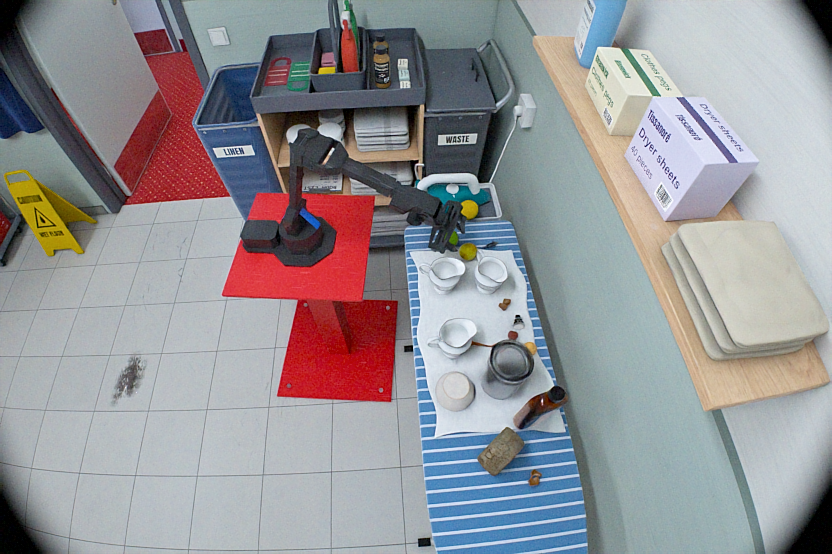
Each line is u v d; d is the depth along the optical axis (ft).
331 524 5.242
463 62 5.712
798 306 1.331
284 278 4.097
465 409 3.325
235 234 8.046
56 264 7.614
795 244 1.558
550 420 3.271
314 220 4.109
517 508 2.906
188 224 8.196
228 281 4.073
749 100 1.729
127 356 6.547
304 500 5.407
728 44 1.800
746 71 1.718
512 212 5.740
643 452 2.801
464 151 5.675
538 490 2.975
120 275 7.476
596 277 3.441
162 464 5.601
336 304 5.392
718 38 1.859
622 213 1.896
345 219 4.545
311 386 6.288
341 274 4.128
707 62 1.967
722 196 1.712
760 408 1.767
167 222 8.229
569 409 4.140
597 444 3.530
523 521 2.854
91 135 7.296
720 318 1.409
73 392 6.150
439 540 2.788
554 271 4.359
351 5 4.833
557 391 2.702
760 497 1.717
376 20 5.711
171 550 4.959
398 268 7.600
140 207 8.477
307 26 5.689
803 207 1.502
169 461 5.631
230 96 6.174
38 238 7.393
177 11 5.238
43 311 6.995
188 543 5.026
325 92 4.716
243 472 5.591
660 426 2.600
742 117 1.788
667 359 2.521
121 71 8.125
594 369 3.557
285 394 6.212
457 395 3.222
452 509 2.907
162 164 9.254
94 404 6.058
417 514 5.328
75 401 6.067
